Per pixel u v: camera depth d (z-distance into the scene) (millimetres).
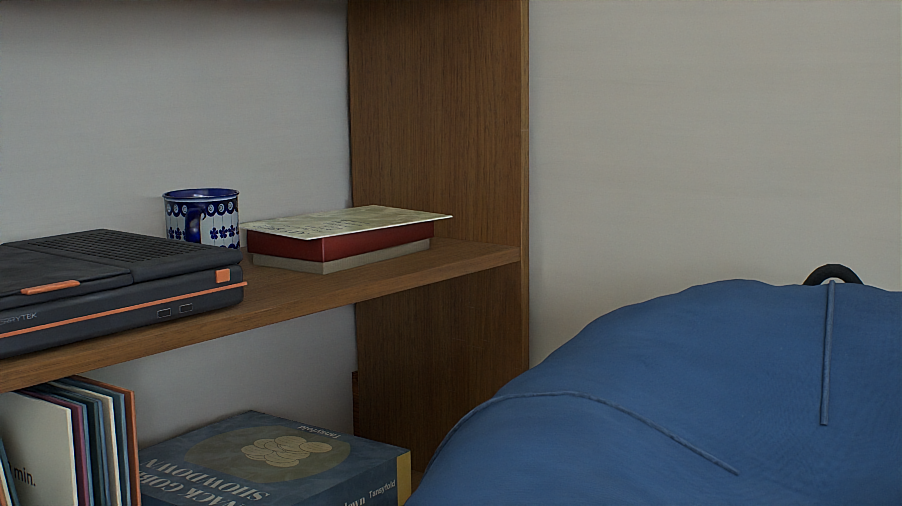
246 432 1415
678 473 856
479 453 847
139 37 1367
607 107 1415
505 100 1441
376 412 1669
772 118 1281
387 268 1326
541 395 917
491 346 1513
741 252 1328
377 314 1639
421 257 1394
